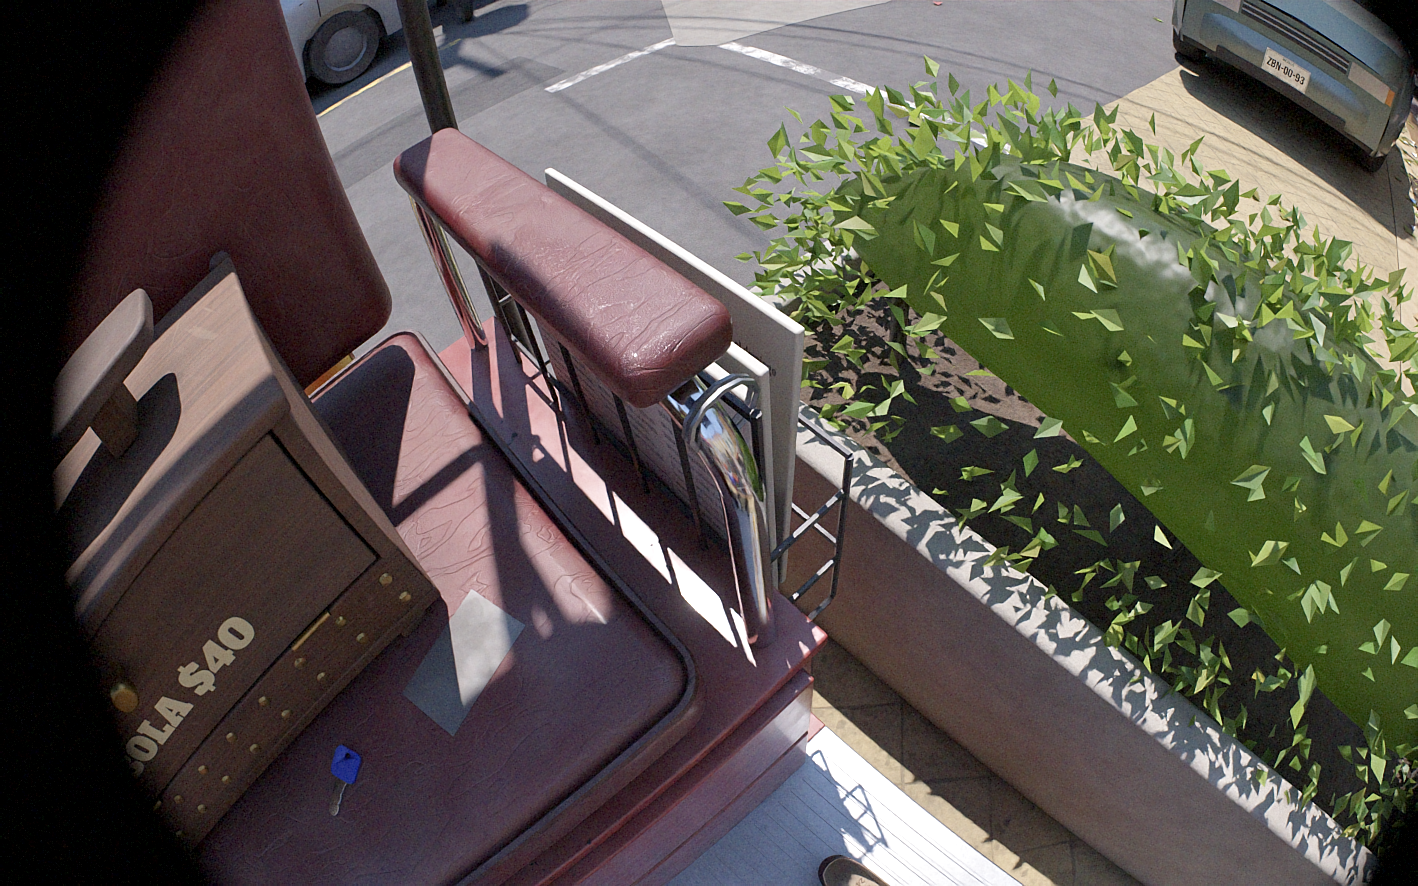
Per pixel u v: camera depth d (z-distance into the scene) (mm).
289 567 277
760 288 1004
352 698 353
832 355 1070
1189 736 621
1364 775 450
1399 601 397
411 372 526
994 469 938
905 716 1155
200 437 218
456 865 300
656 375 267
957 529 803
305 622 300
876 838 735
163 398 235
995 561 730
